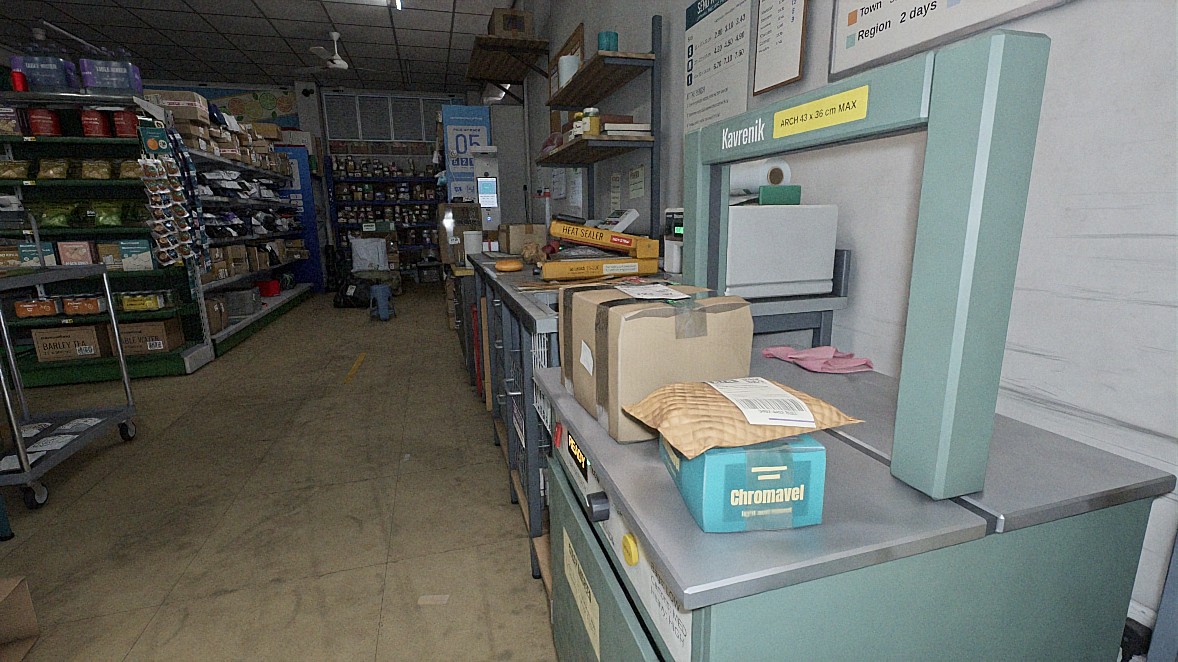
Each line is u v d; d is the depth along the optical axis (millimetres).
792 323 1219
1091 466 579
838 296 1248
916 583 487
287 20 5453
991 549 508
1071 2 793
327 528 1847
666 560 436
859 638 479
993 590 521
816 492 470
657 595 539
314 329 5188
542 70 3958
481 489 2093
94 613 1464
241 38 5969
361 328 5197
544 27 4025
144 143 3324
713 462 454
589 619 764
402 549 1723
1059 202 828
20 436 1909
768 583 421
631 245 1668
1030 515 499
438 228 3697
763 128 722
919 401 518
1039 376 874
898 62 514
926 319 504
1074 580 557
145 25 5524
